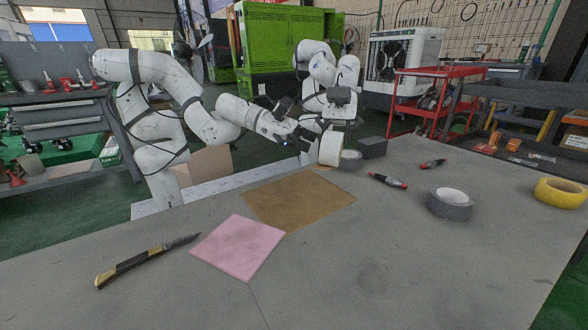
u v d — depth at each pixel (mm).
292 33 4413
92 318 409
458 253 522
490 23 3303
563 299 1020
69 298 444
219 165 1979
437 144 1107
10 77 1584
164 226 623
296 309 416
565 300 1016
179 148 818
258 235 583
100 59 615
